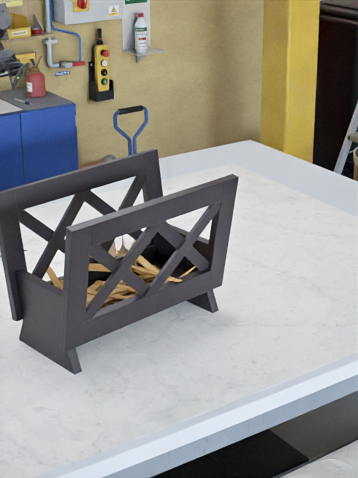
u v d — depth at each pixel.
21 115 3.620
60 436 1.581
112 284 1.757
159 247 2.082
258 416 1.720
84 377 1.762
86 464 1.510
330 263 2.247
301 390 1.752
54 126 3.720
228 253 2.303
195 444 1.647
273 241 2.373
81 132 4.237
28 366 1.798
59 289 1.758
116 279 1.759
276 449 2.337
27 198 1.833
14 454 1.531
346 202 2.638
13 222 1.817
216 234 1.916
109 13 3.982
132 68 4.286
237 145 3.141
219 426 1.653
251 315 1.998
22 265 1.844
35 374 1.771
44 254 1.879
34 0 3.897
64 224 1.904
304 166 2.935
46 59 4.019
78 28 4.060
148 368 1.794
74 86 4.141
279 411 1.750
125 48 4.227
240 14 4.543
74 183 1.907
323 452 2.682
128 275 1.791
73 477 1.495
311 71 4.089
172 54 4.388
